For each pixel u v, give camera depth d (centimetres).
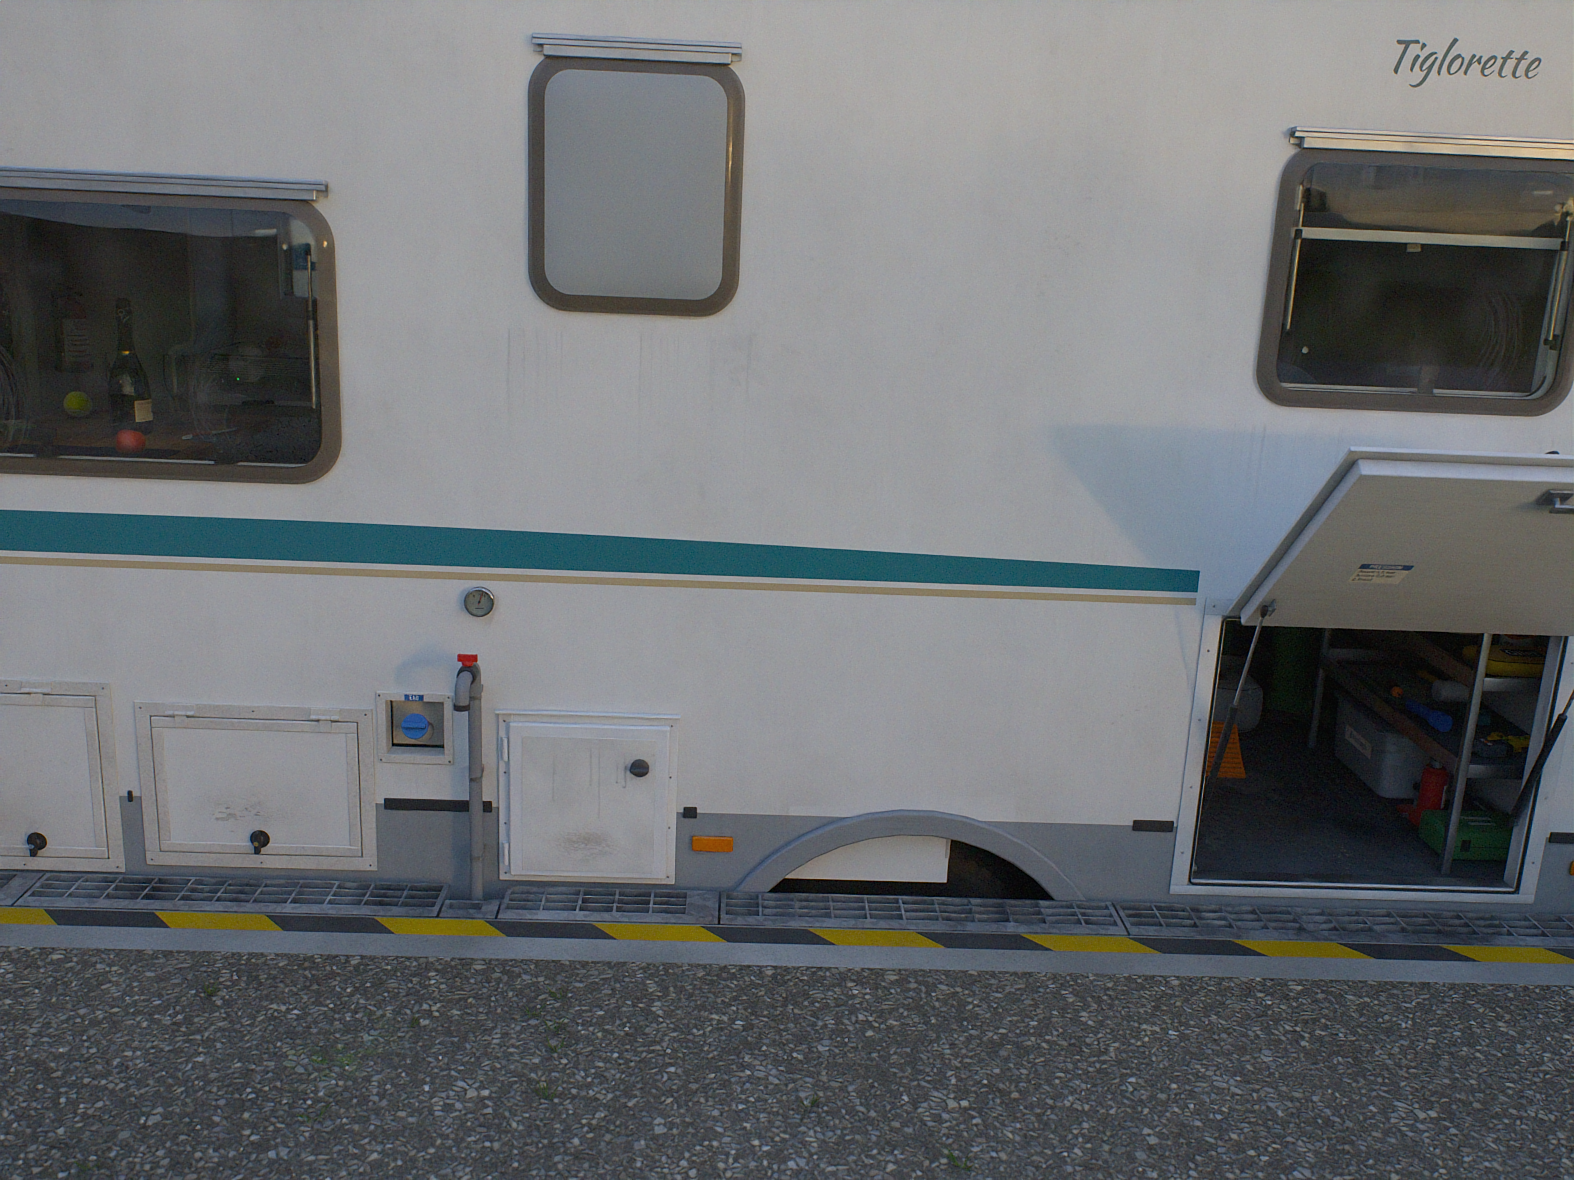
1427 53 269.4
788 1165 220.0
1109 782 306.4
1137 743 304.2
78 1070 235.6
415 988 264.4
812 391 282.9
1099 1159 224.7
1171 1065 250.8
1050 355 282.3
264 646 293.5
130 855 304.7
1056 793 306.7
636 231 270.9
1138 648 298.7
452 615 292.9
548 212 270.2
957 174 272.8
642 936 286.8
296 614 291.9
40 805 300.6
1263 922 304.2
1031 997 270.8
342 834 304.1
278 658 294.3
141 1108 226.7
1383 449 237.0
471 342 278.6
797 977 274.1
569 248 271.6
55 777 299.0
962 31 266.2
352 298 275.8
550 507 287.5
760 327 279.4
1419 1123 237.5
